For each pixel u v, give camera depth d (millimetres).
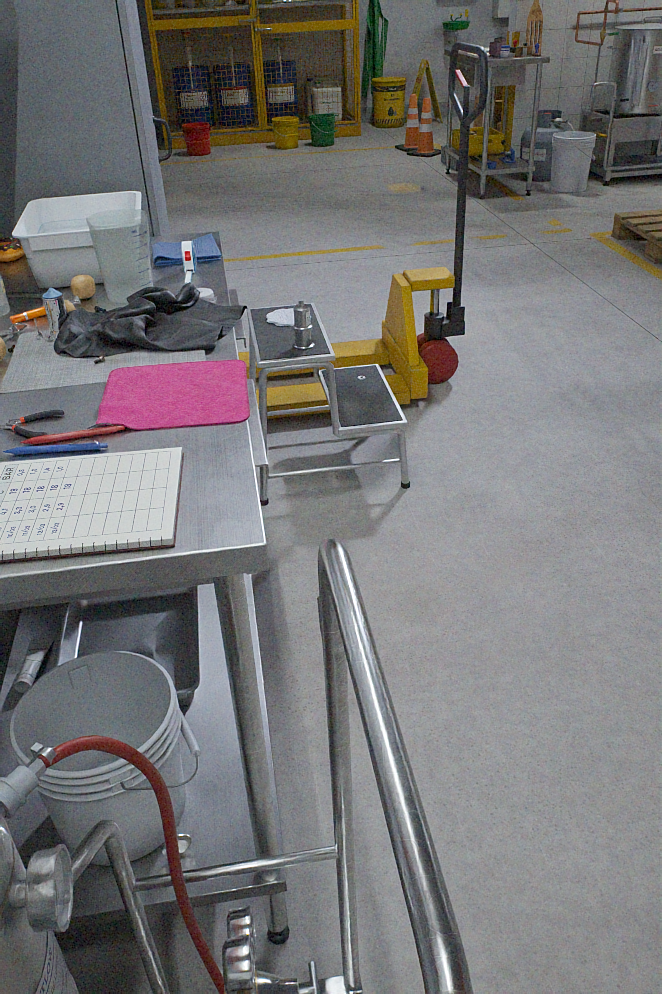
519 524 2452
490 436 2914
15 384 1304
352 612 631
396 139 8004
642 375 3284
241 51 7700
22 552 901
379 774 509
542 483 2638
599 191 5886
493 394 3196
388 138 8070
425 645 2033
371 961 1392
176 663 1734
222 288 1664
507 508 2526
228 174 6936
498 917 1446
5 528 940
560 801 1640
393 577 2264
